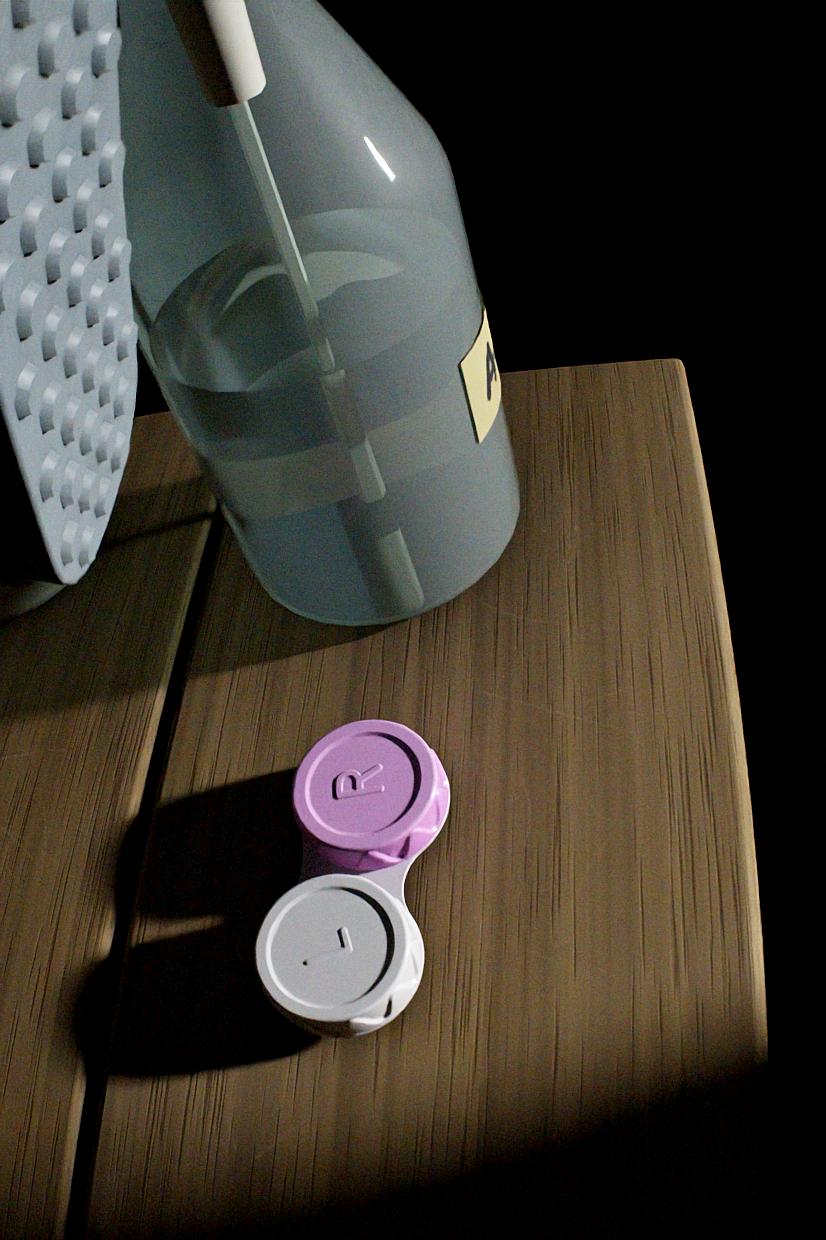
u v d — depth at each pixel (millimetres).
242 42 115
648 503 242
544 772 202
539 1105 160
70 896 206
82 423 58
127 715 234
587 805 196
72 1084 177
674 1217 142
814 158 1955
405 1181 155
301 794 195
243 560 258
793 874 1020
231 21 112
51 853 214
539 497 250
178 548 267
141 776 223
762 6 1887
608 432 260
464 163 1536
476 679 220
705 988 167
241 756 220
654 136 2127
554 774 201
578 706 210
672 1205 143
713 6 1956
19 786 228
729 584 1281
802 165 1554
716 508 1366
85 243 51
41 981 193
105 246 53
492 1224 147
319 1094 169
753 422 1458
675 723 203
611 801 195
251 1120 167
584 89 2351
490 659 222
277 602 246
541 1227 145
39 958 197
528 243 1896
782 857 1036
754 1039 159
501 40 2091
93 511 68
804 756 1105
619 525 239
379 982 168
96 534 68
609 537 237
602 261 1806
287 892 182
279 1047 176
